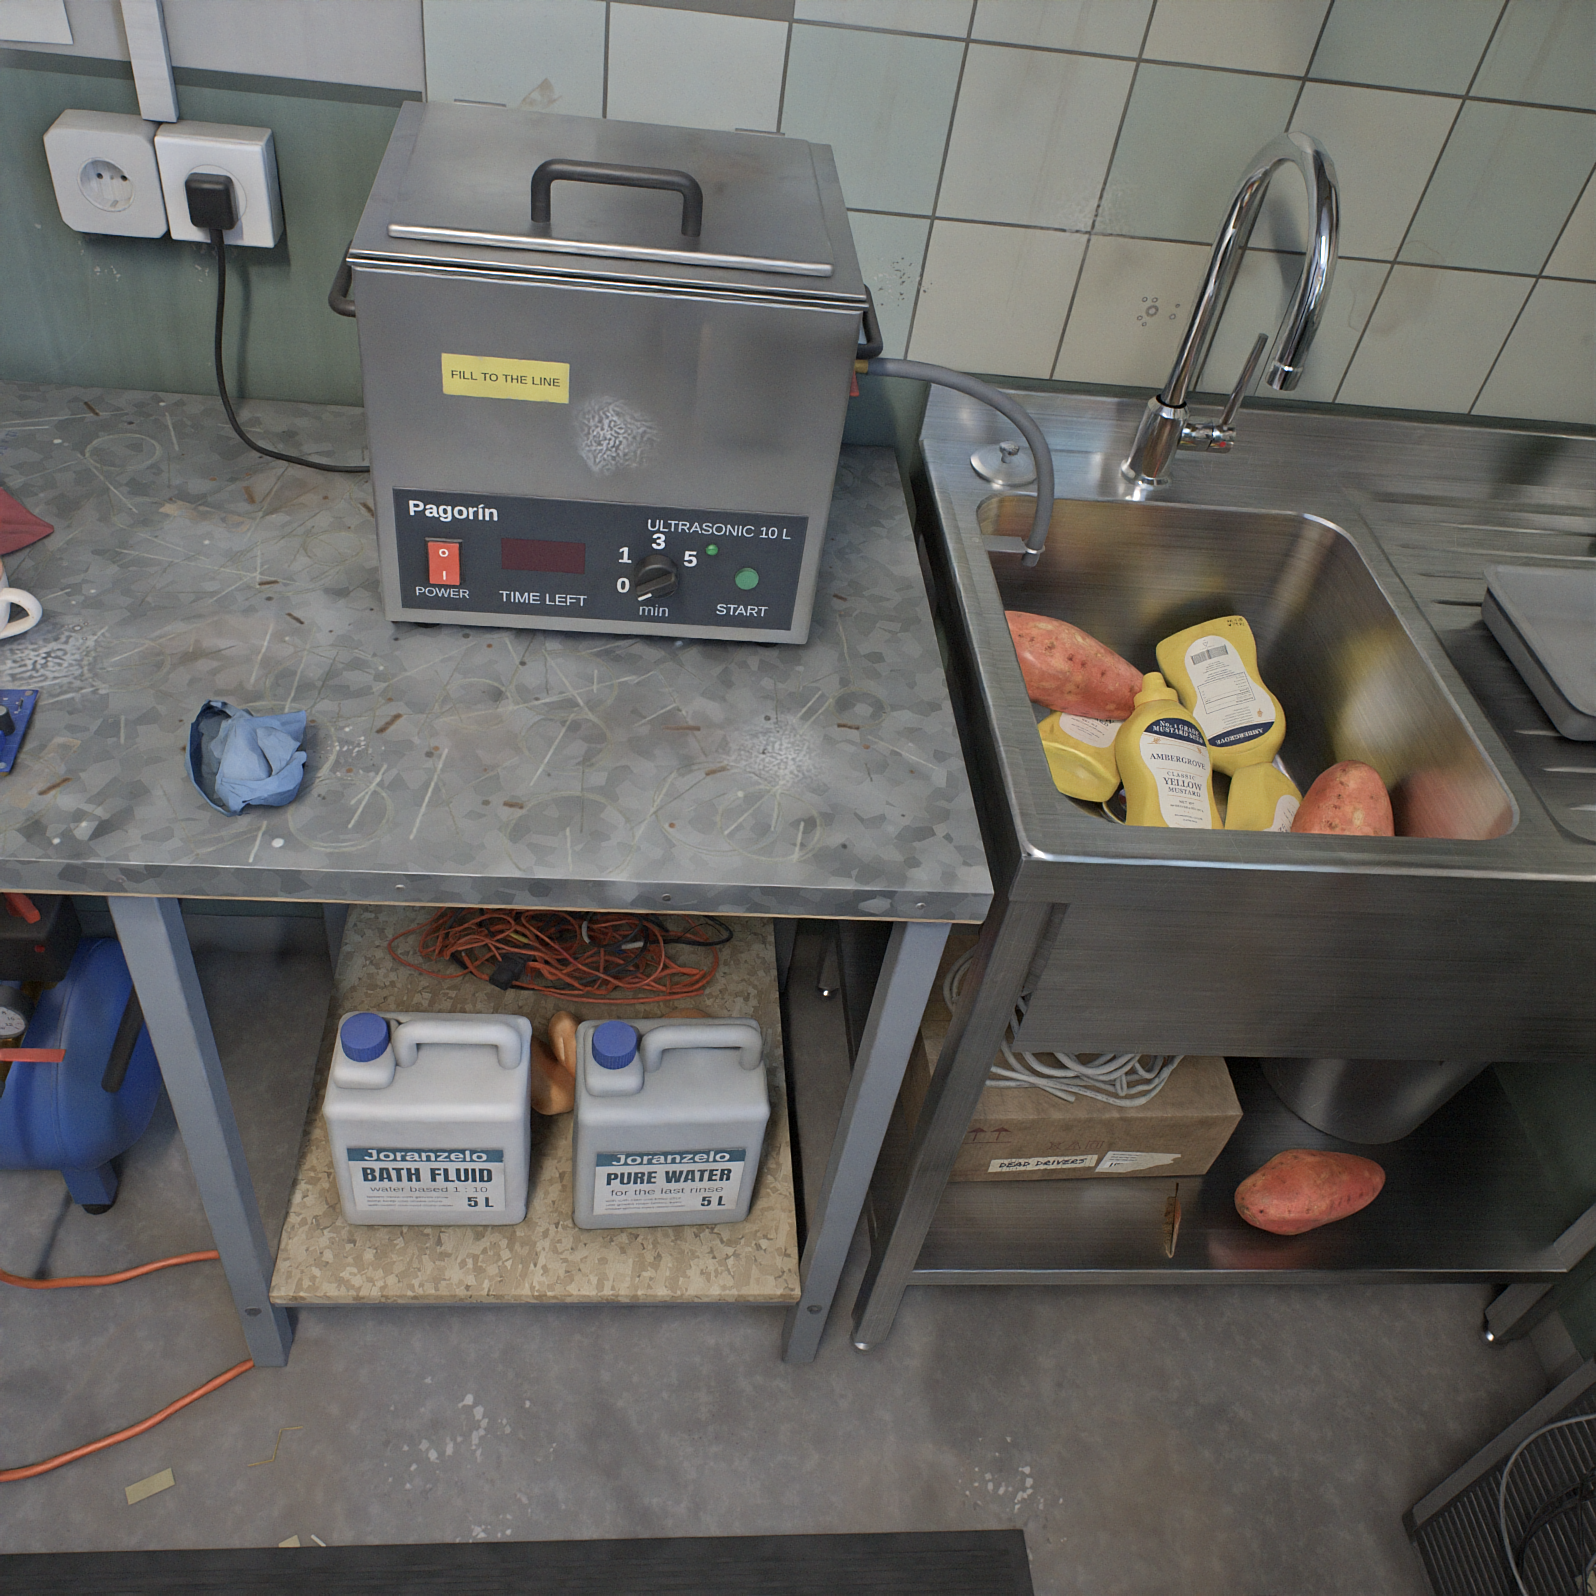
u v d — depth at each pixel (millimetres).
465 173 976
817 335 954
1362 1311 1722
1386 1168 1636
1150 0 1146
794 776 1056
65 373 1315
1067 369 1372
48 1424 1451
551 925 1733
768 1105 1378
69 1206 1620
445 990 1695
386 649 1104
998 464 1368
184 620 1099
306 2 1113
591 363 958
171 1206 1635
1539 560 1389
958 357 1356
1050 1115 1479
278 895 951
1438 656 1237
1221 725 1403
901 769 1076
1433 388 1411
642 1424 1522
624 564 1072
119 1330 1527
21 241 1228
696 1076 1385
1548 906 1071
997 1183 1560
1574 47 1191
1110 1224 1540
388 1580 1382
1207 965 1106
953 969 1592
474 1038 1328
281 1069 1782
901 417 1401
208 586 1133
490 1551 1413
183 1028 1096
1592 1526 1252
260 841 947
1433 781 1208
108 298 1268
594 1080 1344
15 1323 1519
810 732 1094
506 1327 1580
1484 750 1150
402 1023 1388
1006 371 1370
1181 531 1391
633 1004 1714
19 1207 1612
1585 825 1106
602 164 914
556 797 1010
